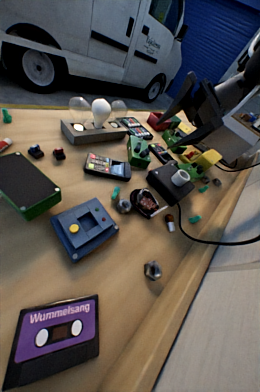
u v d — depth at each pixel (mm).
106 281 219
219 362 118
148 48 2497
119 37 2077
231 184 608
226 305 159
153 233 305
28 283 184
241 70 282
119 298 212
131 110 2994
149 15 2109
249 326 126
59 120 415
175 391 122
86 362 163
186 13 4034
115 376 153
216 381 109
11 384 133
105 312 196
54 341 158
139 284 234
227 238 283
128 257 254
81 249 214
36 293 181
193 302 197
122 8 1840
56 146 348
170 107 301
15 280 181
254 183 469
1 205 226
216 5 3573
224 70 3900
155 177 371
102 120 388
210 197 480
